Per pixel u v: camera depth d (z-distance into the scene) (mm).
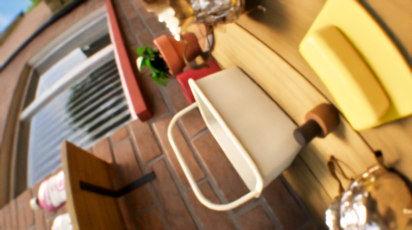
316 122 155
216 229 361
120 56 665
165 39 419
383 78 78
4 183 585
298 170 298
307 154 243
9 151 718
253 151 216
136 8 1005
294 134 165
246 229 351
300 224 331
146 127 527
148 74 643
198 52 462
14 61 1351
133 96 537
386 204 82
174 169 450
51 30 1362
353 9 74
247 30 231
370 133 119
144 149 492
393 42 66
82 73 954
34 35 1375
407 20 53
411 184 84
